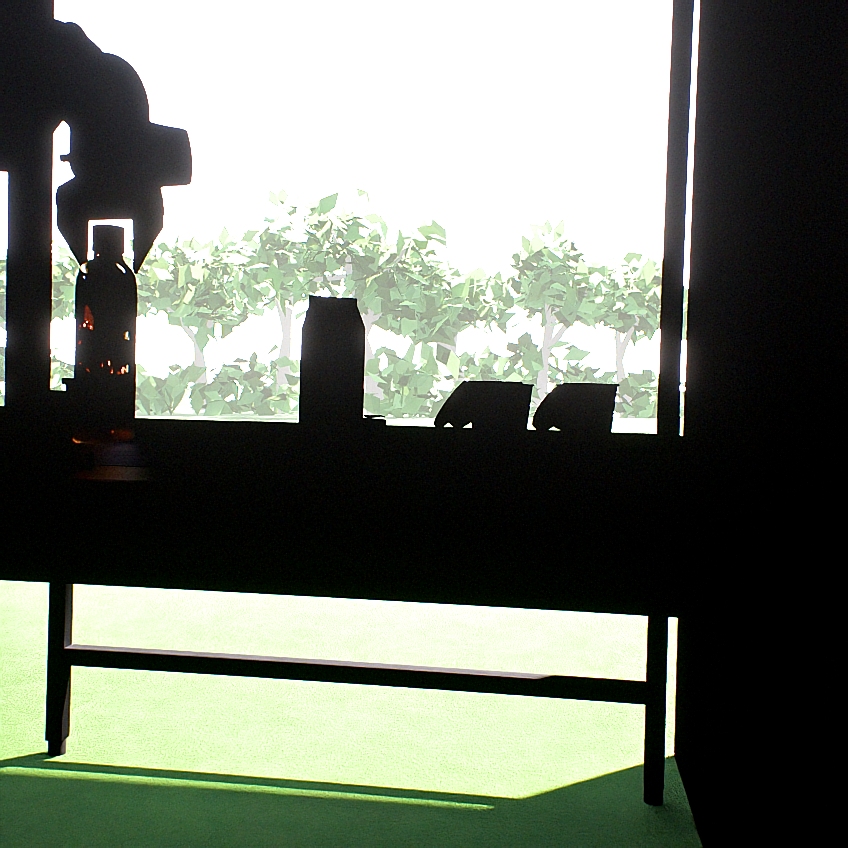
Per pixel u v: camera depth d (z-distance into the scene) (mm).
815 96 970
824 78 960
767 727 1347
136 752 2241
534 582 569
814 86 971
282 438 1256
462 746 2329
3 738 2316
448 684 2077
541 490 597
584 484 652
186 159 1159
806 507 538
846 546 534
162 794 2010
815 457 959
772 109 1162
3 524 616
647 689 2018
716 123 1738
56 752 2210
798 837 1166
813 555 537
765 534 540
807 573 547
